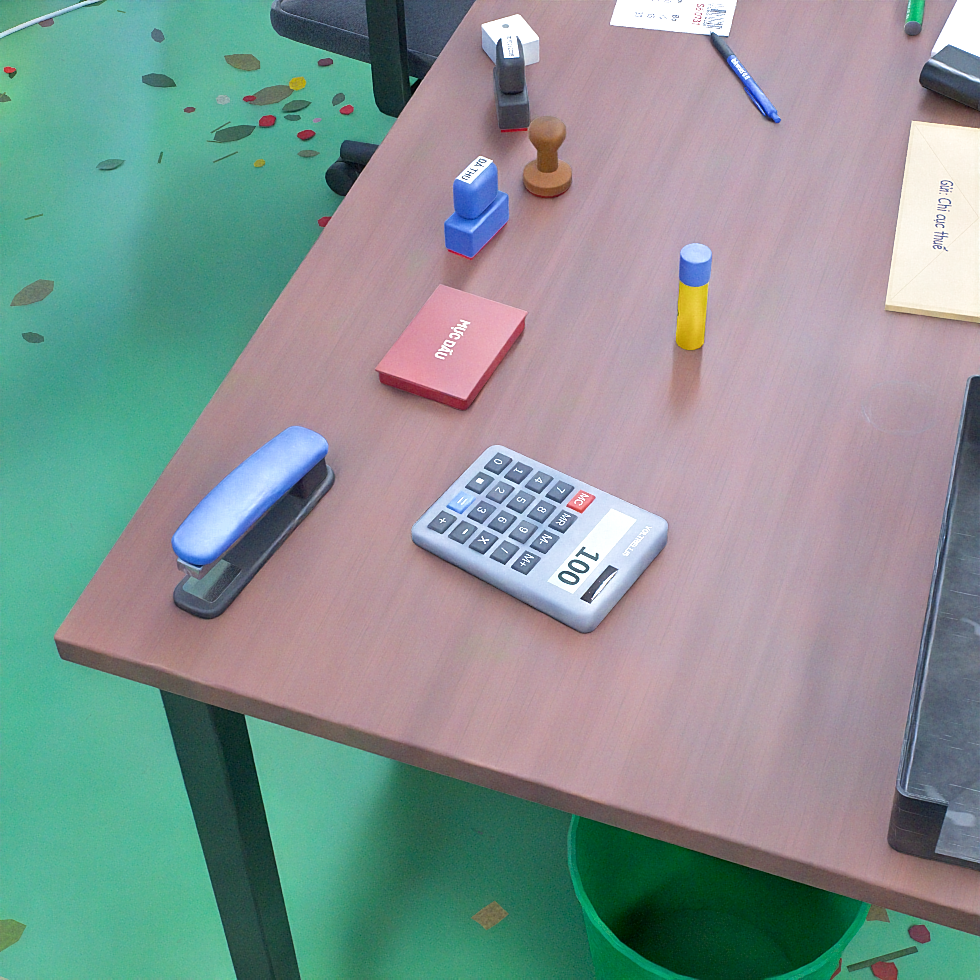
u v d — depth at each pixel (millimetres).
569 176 1479
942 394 1320
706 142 1524
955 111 1543
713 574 1214
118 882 1927
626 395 1328
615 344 1364
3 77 2902
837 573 1212
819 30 1627
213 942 1878
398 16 2031
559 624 1190
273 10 2212
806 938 1798
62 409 2401
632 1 1663
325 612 1202
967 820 1079
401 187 1495
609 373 1344
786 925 1829
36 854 1953
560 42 1626
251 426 1318
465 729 1137
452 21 2150
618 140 1529
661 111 1554
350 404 1330
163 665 1177
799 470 1275
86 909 1907
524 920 1885
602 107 1560
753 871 1821
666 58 1605
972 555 1214
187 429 2370
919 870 1062
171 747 2040
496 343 1347
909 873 1061
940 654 1161
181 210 2668
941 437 1292
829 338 1362
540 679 1161
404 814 1973
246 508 1189
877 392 1323
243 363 1362
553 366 1351
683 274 1308
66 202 2688
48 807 1992
